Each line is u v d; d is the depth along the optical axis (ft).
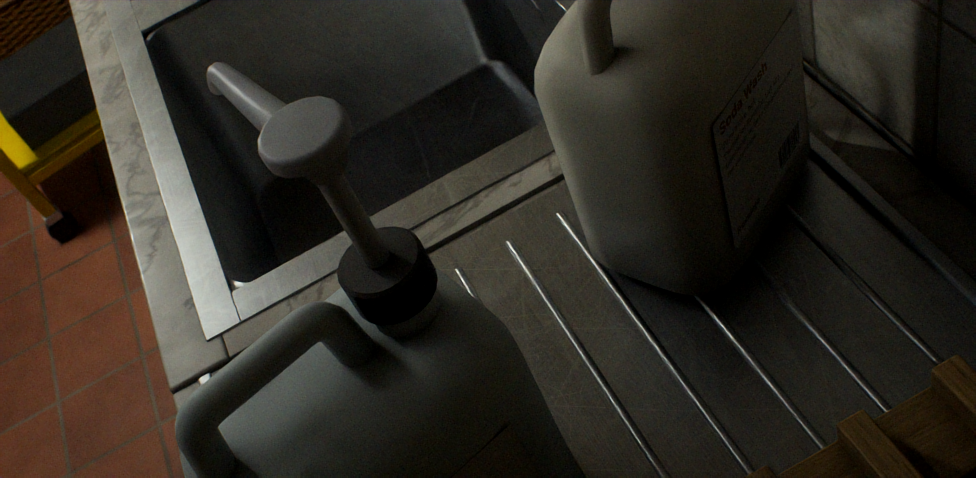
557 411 2.527
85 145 8.007
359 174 4.797
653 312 2.627
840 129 2.837
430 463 1.781
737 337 2.499
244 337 2.988
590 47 2.112
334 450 1.736
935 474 1.771
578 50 2.189
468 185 3.101
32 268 8.266
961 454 1.779
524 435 1.939
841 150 2.789
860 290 2.489
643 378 2.514
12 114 7.793
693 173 2.247
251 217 4.468
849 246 2.577
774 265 2.608
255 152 4.829
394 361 1.808
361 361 1.821
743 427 2.355
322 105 1.556
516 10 4.212
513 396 1.858
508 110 4.771
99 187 8.684
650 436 2.410
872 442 1.771
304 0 4.441
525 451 1.948
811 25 2.871
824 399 2.340
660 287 2.605
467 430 1.803
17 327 7.868
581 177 2.427
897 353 2.358
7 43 9.937
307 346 1.722
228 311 3.065
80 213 8.535
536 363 2.634
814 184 2.732
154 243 3.372
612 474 2.378
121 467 6.697
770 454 2.295
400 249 1.772
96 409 7.087
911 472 1.719
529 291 2.788
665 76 2.096
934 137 2.571
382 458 1.741
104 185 8.681
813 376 2.383
